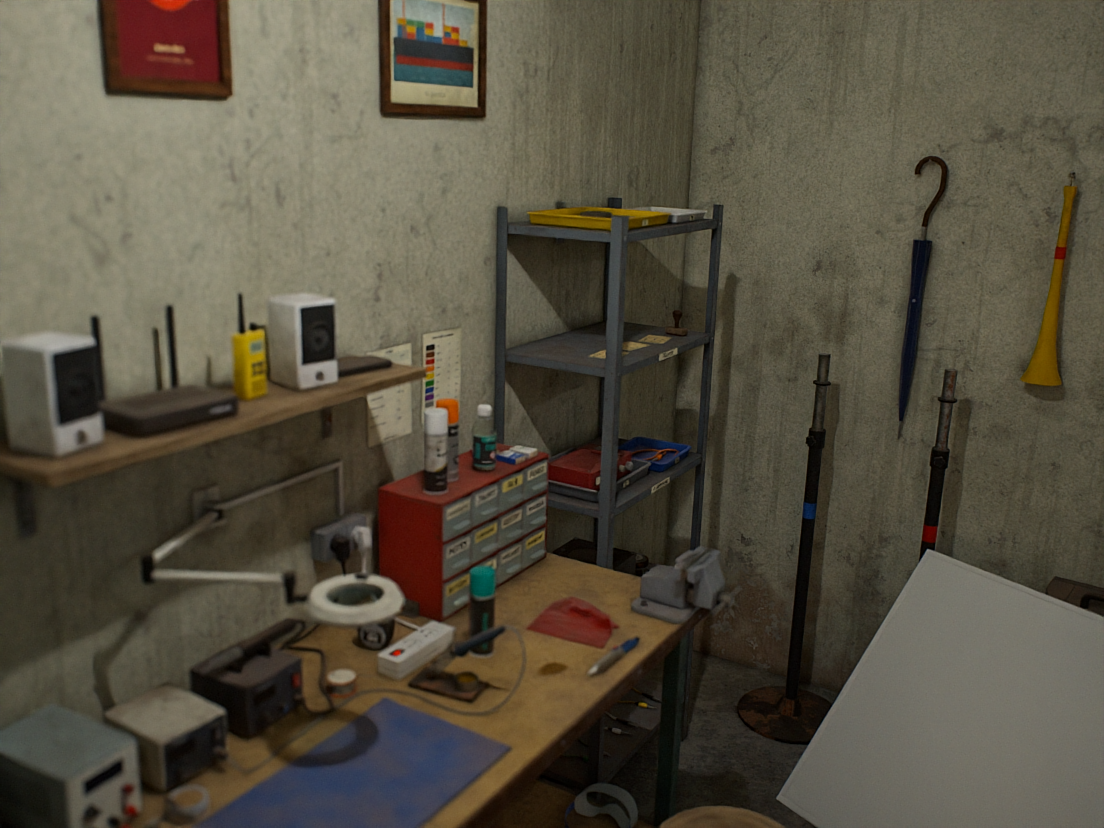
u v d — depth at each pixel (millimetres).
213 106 1783
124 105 1637
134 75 1636
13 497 1581
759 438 3561
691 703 3507
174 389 1722
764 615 3692
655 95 3183
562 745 1844
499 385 2658
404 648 2040
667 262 3448
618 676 2040
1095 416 3007
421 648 2045
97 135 1605
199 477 1886
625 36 2966
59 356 1441
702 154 3456
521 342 2750
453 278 2449
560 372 2954
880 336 3278
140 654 1835
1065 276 2972
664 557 3832
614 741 2992
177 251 1767
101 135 1611
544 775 2860
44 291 1571
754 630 3725
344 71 2036
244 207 1876
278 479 2059
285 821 1583
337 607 1634
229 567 1984
